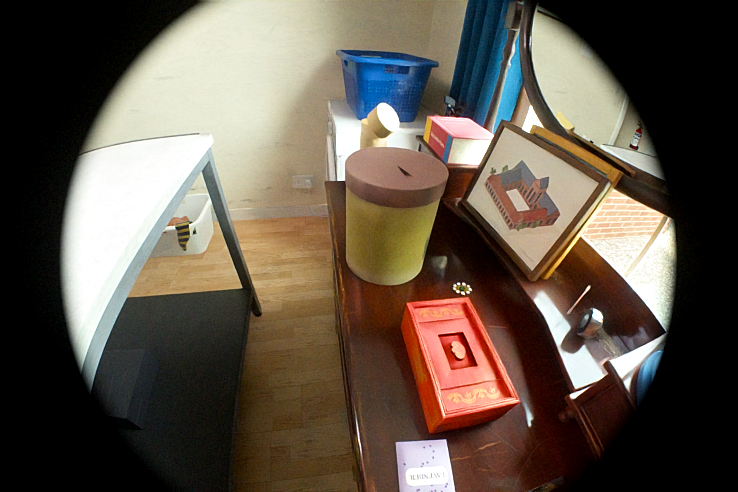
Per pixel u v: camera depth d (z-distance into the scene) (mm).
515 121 891
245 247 1793
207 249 1757
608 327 429
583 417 315
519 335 482
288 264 1697
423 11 1335
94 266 362
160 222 530
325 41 1373
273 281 1583
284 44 1345
